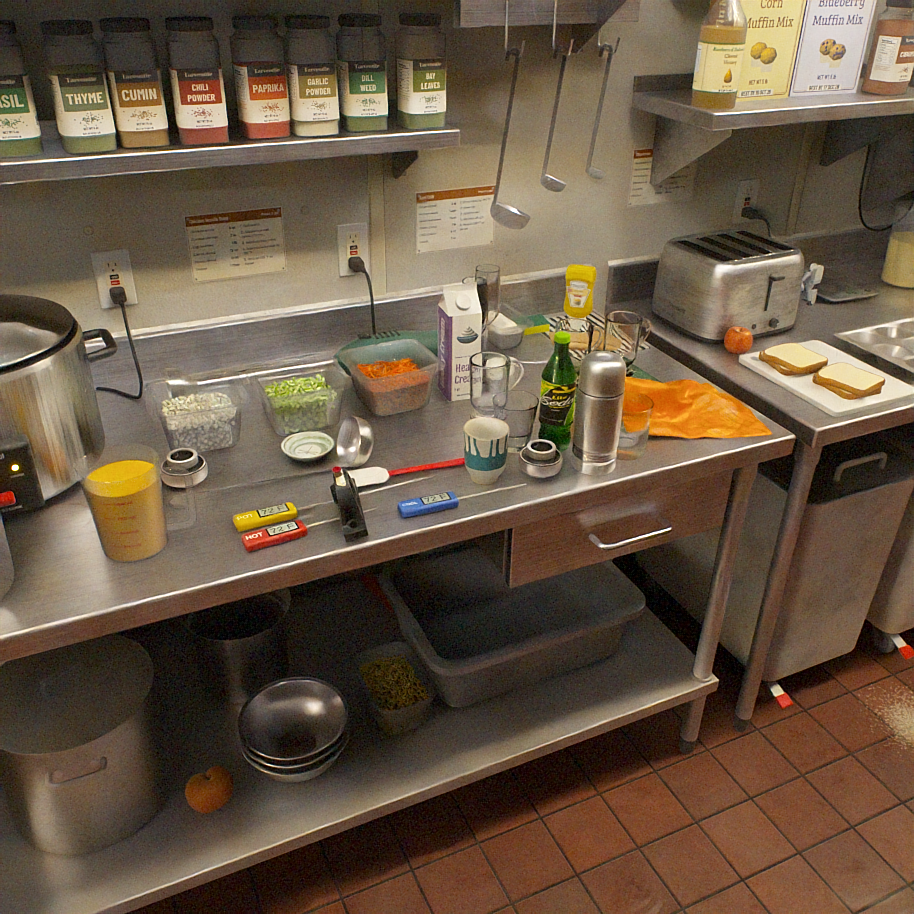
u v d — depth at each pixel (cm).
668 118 210.9
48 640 124.1
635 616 202.3
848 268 260.4
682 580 250.9
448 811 205.9
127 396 182.2
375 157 189.7
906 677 245.5
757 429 174.1
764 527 213.8
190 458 152.1
